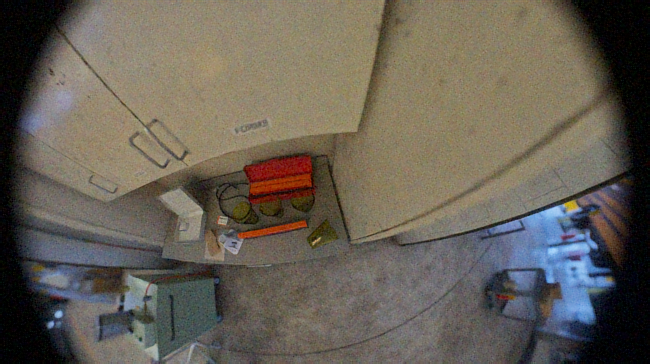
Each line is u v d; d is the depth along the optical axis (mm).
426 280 1059
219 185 812
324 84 178
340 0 60
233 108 171
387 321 852
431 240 875
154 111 94
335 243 623
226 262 527
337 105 221
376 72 183
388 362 530
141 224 359
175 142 167
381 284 1122
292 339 768
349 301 1039
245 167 654
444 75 71
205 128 179
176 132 152
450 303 794
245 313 886
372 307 976
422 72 96
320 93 192
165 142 153
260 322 850
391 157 226
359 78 172
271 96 177
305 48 118
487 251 1042
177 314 355
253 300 995
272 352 644
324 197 770
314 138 698
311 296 1080
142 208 389
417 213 173
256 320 857
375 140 271
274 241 621
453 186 102
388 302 987
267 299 1024
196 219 645
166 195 476
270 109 199
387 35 110
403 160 192
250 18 64
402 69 123
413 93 126
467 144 76
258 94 166
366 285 1133
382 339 726
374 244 1401
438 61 69
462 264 1057
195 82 103
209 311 661
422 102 118
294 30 92
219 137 211
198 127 170
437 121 106
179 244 522
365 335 784
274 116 215
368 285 1131
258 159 738
